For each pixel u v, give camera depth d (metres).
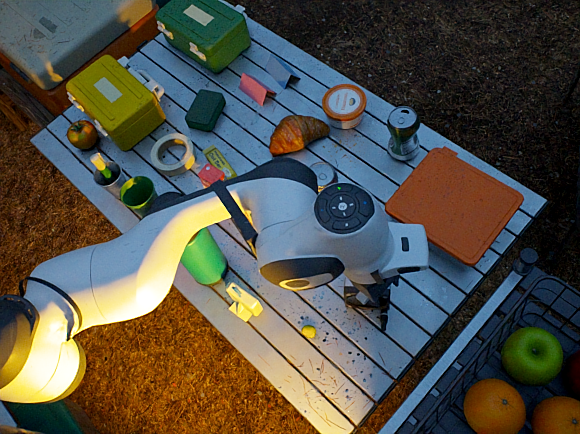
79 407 1.751
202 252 0.986
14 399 0.708
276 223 0.714
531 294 0.829
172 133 1.311
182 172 1.250
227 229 1.166
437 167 1.085
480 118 2.053
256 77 1.351
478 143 2.004
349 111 1.201
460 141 2.020
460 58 2.198
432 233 1.022
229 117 1.309
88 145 1.303
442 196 1.054
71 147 1.340
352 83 1.296
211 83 1.365
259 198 0.744
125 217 1.221
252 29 1.430
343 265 0.717
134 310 0.732
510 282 0.844
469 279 1.035
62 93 1.475
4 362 0.647
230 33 1.320
